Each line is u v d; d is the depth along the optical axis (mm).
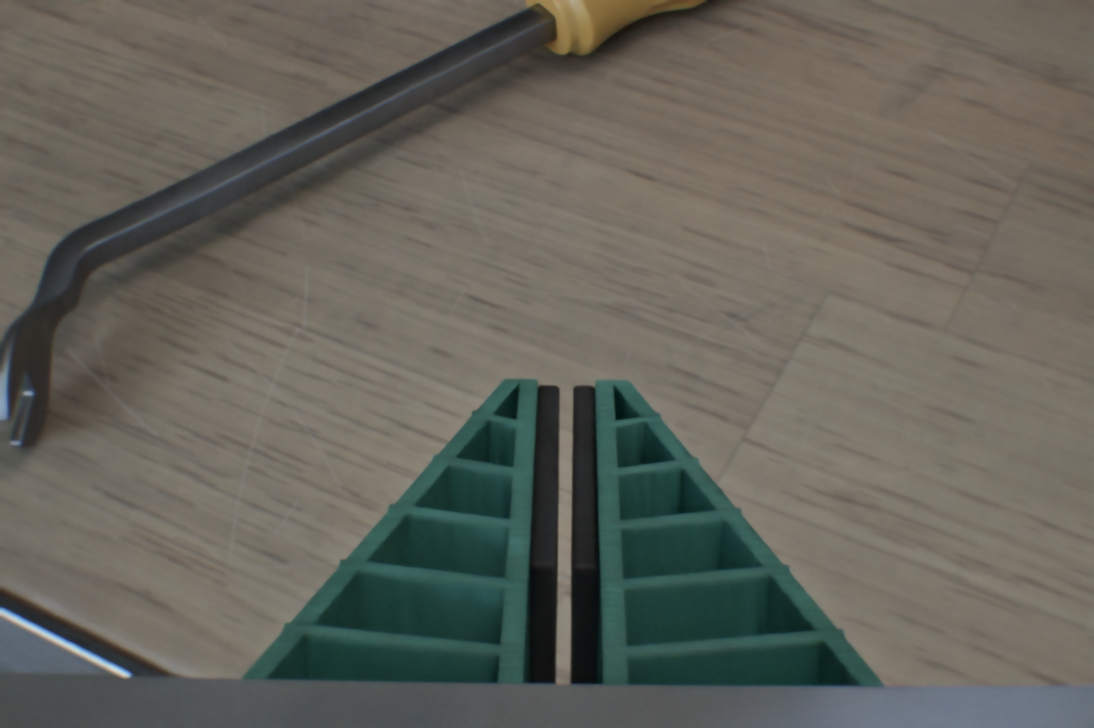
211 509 272
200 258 308
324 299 300
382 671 120
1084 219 302
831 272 297
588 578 133
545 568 132
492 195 314
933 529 262
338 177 319
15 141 331
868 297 293
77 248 293
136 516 272
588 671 136
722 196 310
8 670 279
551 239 306
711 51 336
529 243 306
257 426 282
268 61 342
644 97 329
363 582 128
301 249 308
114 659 255
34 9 358
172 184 321
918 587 256
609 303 295
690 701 84
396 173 319
